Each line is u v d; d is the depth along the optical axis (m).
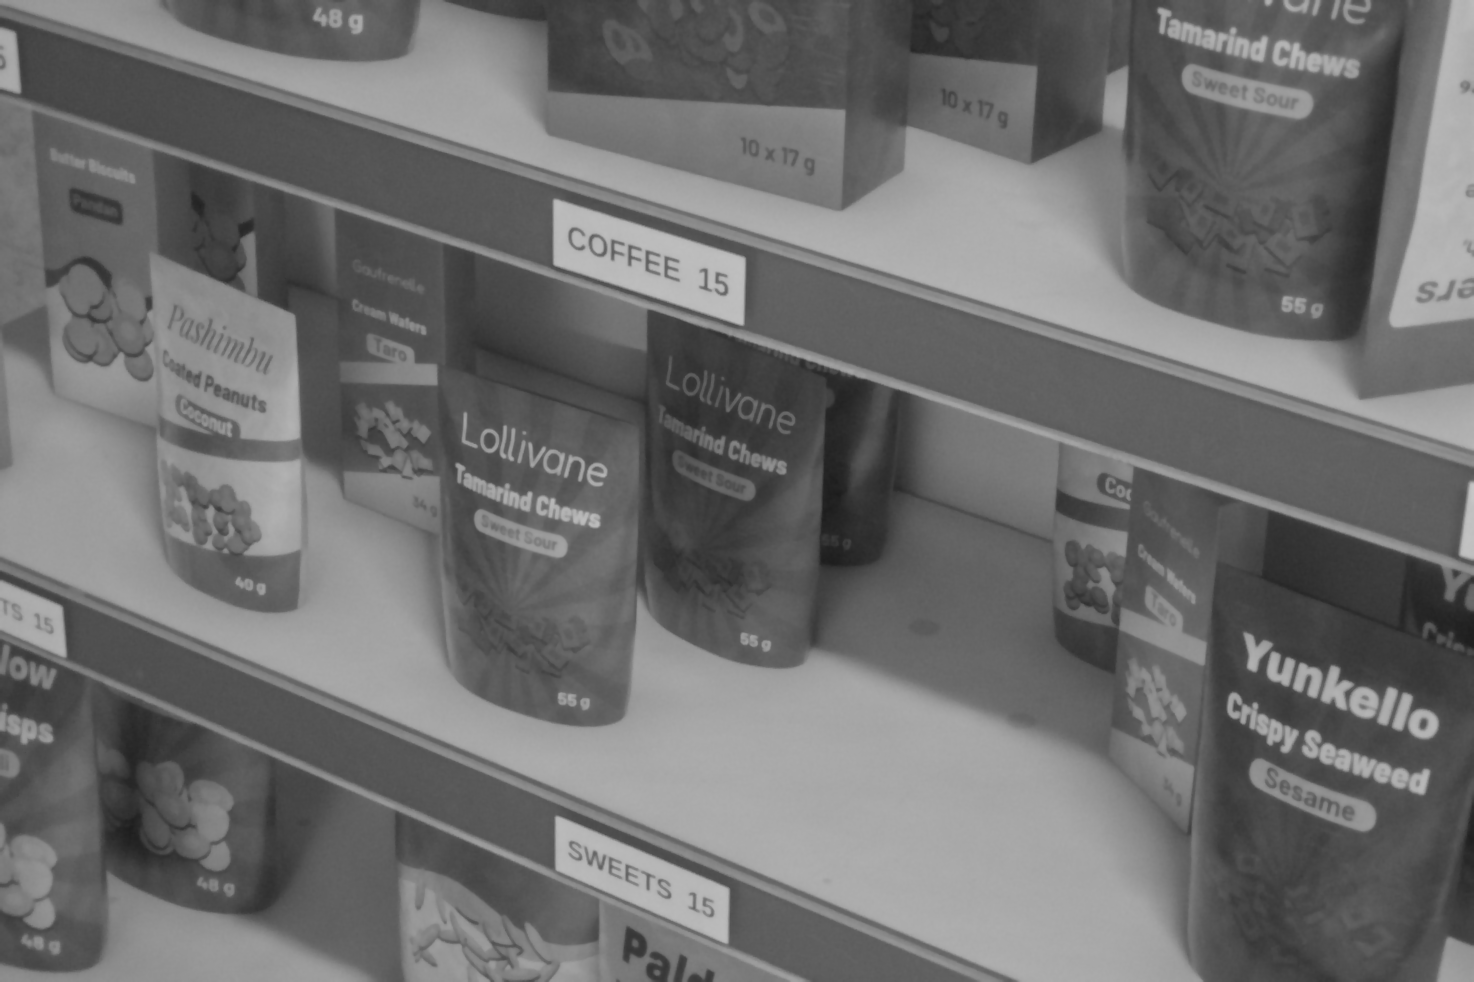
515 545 1.403
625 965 1.481
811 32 1.208
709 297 1.219
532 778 1.382
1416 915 1.208
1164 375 1.122
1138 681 1.376
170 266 1.482
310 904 1.771
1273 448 1.108
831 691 1.454
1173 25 1.133
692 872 1.343
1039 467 1.568
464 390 1.404
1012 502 1.585
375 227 1.516
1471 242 1.080
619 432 1.368
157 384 1.509
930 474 1.608
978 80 1.277
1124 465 1.437
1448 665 1.173
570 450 1.384
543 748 1.409
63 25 1.372
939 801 1.381
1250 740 1.227
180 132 1.355
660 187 1.249
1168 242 1.155
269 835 1.741
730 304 1.214
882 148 1.247
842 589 1.532
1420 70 1.049
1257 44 1.116
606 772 1.394
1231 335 1.148
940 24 1.279
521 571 1.405
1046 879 1.333
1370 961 1.221
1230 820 1.241
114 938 1.741
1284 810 1.222
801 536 1.438
